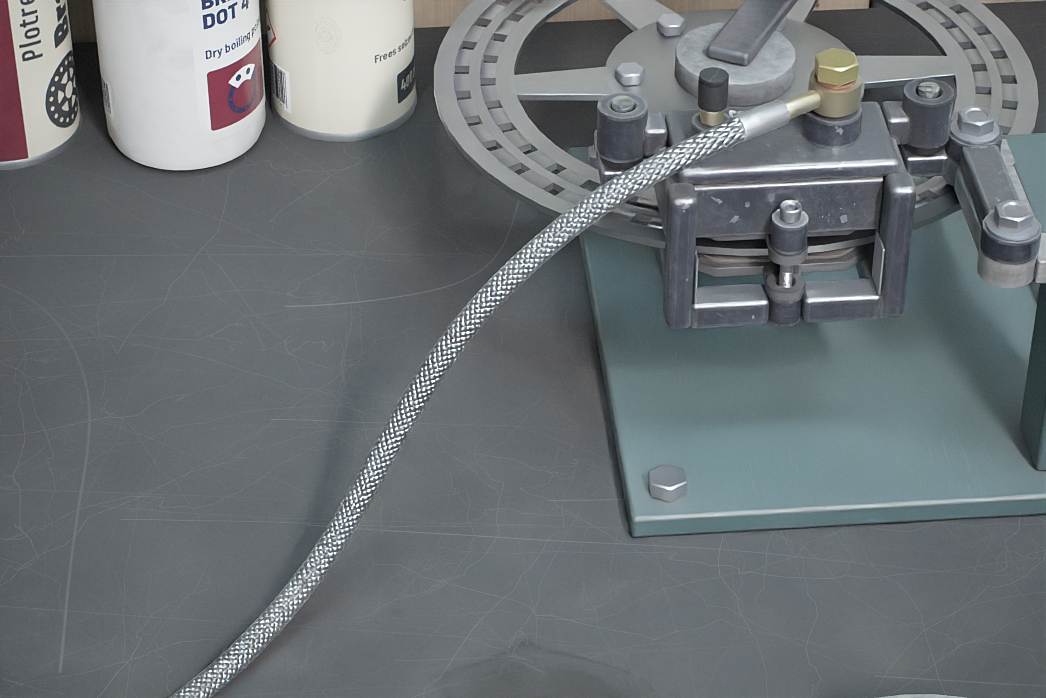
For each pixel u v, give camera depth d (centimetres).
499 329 109.1
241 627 95.3
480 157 103.4
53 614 95.9
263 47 126.3
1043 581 97.2
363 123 119.7
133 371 106.9
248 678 93.3
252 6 115.4
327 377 106.6
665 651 94.4
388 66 118.7
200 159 117.4
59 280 111.7
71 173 118.0
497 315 109.8
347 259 112.9
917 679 93.3
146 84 115.1
